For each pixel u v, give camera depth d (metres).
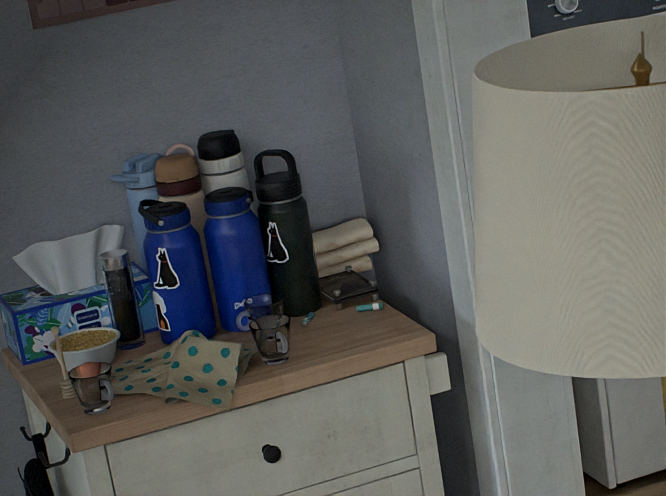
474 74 1.626
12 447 3.244
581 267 1.549
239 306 3.068
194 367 2.882
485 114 1.595
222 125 3.248
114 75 3.153
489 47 2.878
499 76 1.717
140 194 3.140
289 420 2.919
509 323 1.616
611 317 1.549
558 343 1.578
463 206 2.934
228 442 2.888
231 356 2.877
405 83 3.061
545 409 3.079
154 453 2.844
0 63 3.074
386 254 3.350
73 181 3.170
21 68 3.089
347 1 3.209
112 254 3.050
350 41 3.244
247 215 3.046
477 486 3.228
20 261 3.067
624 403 4.318
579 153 1.525
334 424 2.951
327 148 3.335
